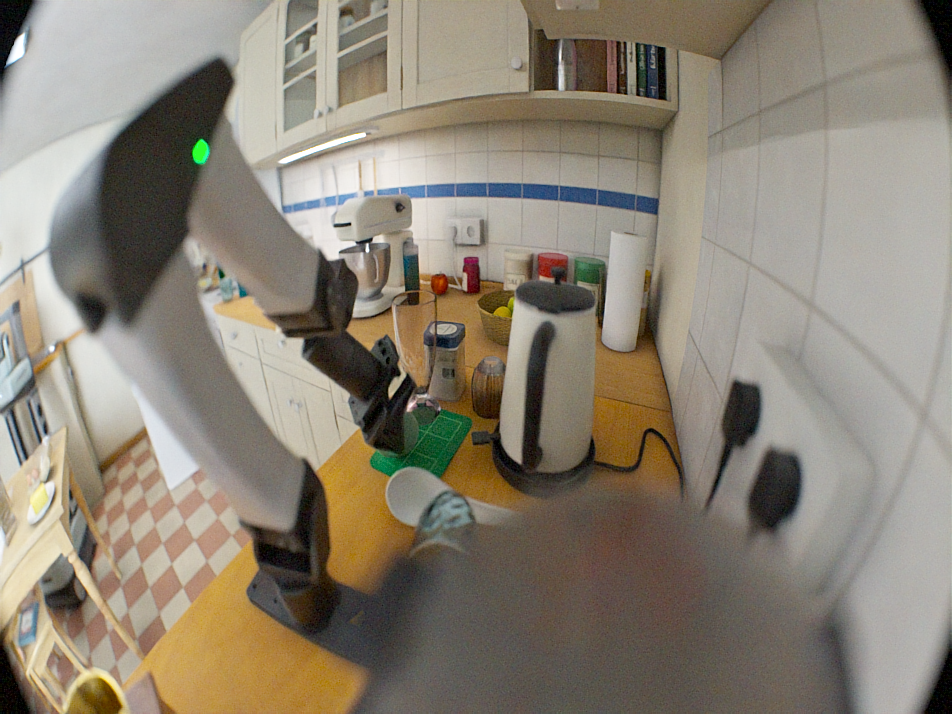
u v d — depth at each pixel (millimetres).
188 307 129
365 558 369
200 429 144
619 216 1063
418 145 1285
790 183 183
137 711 74
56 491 342
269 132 1212
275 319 300
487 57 789
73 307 68
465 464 517
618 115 845
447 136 1224
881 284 75
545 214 1175
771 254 232
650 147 936
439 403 660
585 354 415
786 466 126
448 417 617
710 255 435
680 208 673
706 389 416
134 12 448
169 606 870
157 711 87
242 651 236
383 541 392
